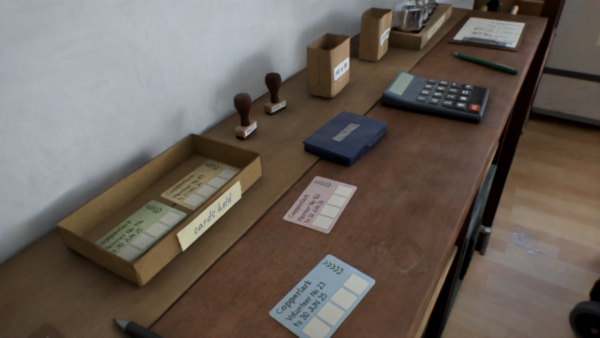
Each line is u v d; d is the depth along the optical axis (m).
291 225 0.431
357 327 0.331
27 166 0.402
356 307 0.347
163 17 0.490
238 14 0.601
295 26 0.739
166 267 0.389
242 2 0.601
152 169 0.486
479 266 1.496
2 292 0.369
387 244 0.405
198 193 0.472
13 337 0.331
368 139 0.538
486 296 1.389
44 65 0.389
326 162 0.525
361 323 0.334
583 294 1.382
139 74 0.484
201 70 0.569
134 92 0.485
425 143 0.556
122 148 0.493
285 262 0.390
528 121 2.359
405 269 0.379
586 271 1.462
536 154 2.080
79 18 0.405
